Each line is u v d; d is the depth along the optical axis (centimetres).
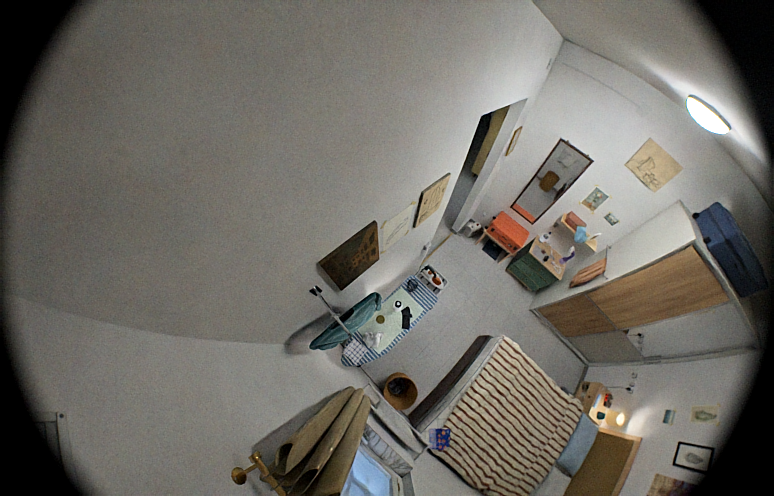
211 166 21.5
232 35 12.2
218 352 42.8
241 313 48.0
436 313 237.2
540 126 141.3
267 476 19.0
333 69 24.5
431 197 94.5
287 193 36.2
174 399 20.3
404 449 91.4
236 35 12.5
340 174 43.7
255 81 18.3
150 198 16.3
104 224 11.8
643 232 95.4
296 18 15.2
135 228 16.0
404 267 172.7
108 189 10.8
